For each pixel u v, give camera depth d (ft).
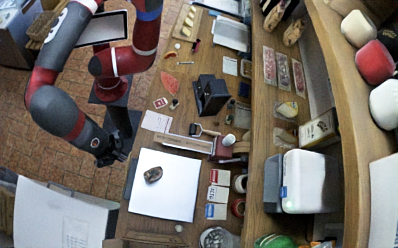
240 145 2.980
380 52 0.802
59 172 4.860
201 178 3.228
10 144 4.431
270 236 1.564
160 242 2.118
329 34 1.041
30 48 4.430
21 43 4.232
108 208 2.794
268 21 2.699
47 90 0.984
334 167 1.602
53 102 1.002
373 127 0.829
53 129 1.056
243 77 4.329
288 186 1.495
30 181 2.379
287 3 2.895
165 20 8.342
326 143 1.880
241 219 3.135
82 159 5.267
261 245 1.487
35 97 0.938
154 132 3.295
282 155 1.776
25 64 4.991
